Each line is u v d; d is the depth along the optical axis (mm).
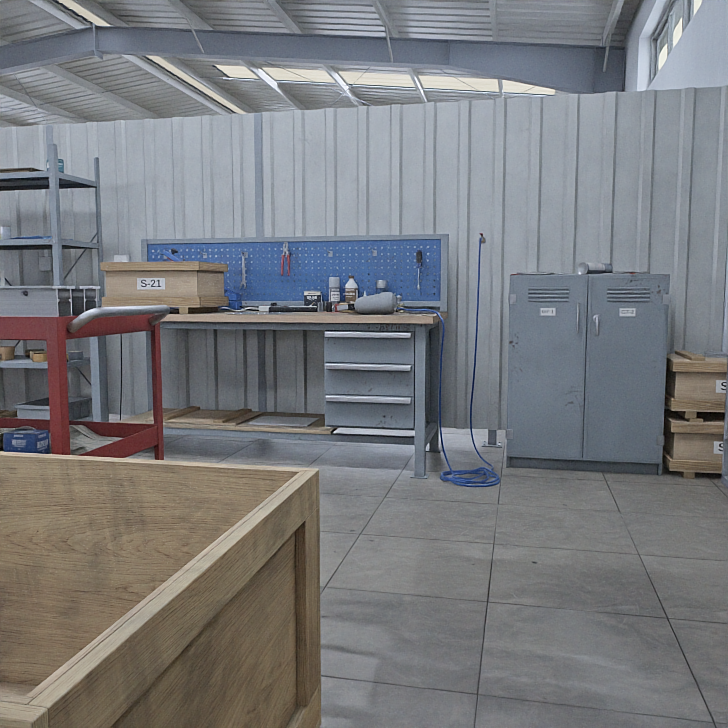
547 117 3998
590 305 3531
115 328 1878
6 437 1824
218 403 4602
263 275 4447
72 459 1399
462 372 4225
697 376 3467
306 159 4317
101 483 1390
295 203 4341
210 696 914
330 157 4266
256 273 4288
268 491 1316
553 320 3577
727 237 3849
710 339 3926
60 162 4146
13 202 4755
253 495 1324
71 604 1433
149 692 760
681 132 3850
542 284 3571
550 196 4037
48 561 1435
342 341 3550
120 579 1403
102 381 3888
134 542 1388
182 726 838
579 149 3978
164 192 4536
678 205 3889
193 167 4477
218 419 3935
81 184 4504
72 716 594
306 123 4295
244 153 4397
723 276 3869
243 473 1324
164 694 793
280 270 4254
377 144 4216
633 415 3541
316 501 1305
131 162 4564
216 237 4491
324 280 4369
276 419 4048
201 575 833
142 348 4679
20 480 1430
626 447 3563
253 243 4273
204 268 3768
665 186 3903
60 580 1433
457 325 4207
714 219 3867
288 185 4357
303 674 1271
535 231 4056
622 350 3521
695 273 3914
